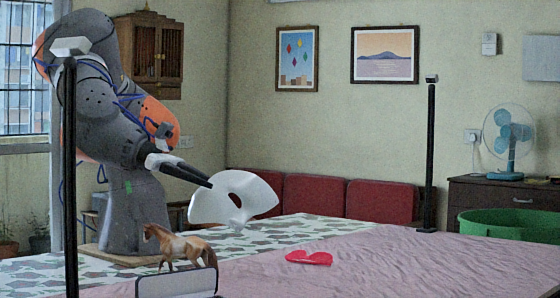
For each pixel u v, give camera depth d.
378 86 4.877
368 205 4.765
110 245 2.159
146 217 2.167
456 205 4.167
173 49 4.898
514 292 1.818
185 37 5.293
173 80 4.911
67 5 4.502
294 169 5.326
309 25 5.185
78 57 1.714
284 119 5.360
